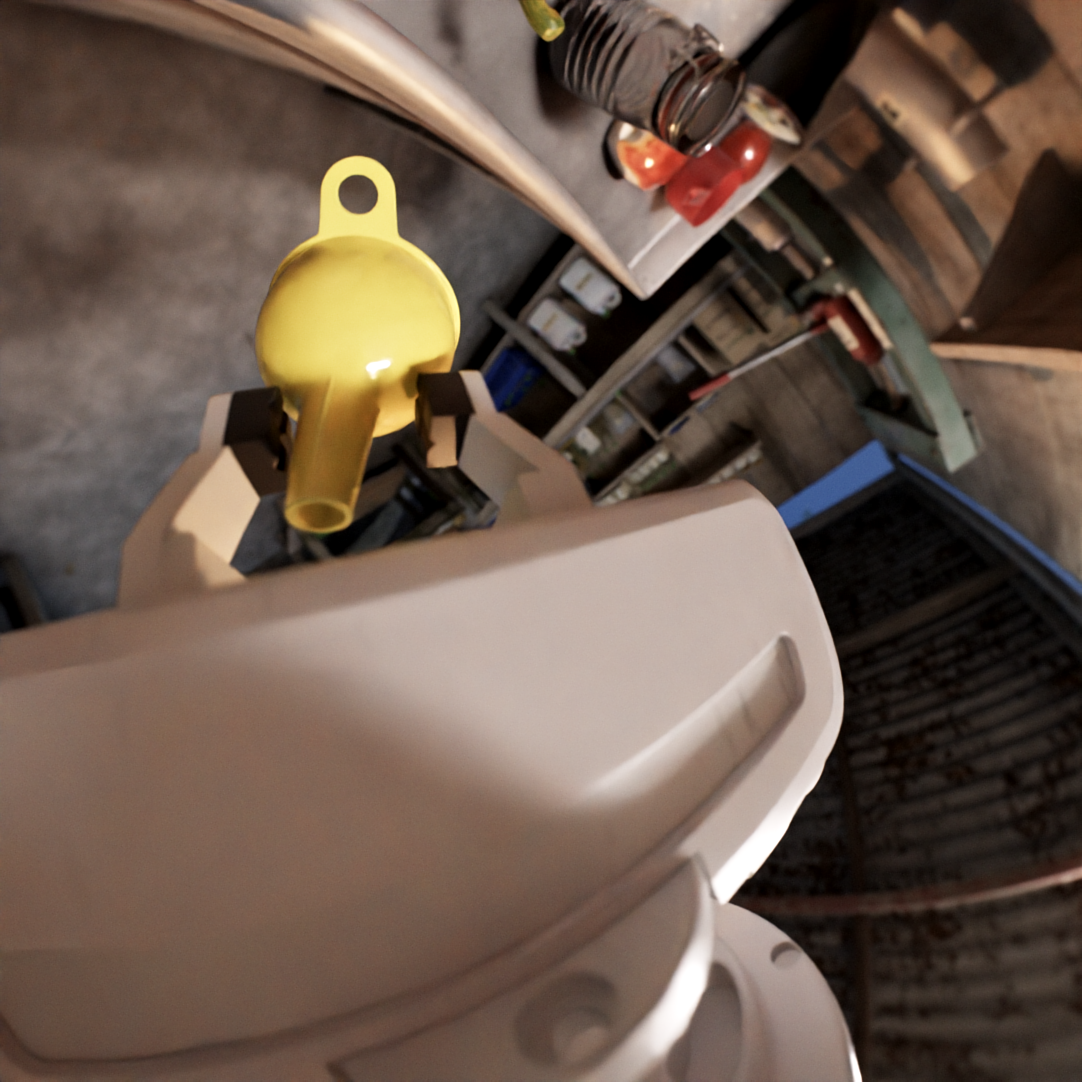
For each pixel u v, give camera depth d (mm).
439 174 702
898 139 213
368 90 67
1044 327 119
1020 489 461
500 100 95
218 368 669
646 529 56
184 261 375
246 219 422
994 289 173
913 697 814
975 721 557
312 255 50
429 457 73
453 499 2407
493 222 1073
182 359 541
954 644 794
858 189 392
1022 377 308
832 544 1824
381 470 2348
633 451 2225
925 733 683
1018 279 147
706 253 1436
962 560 968
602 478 2412
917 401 425
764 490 1986
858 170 347
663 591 52
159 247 305
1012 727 435
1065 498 301
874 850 543
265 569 1801
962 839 360
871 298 371
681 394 1795
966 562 936
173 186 241
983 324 203
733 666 51
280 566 1975
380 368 63
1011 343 158
